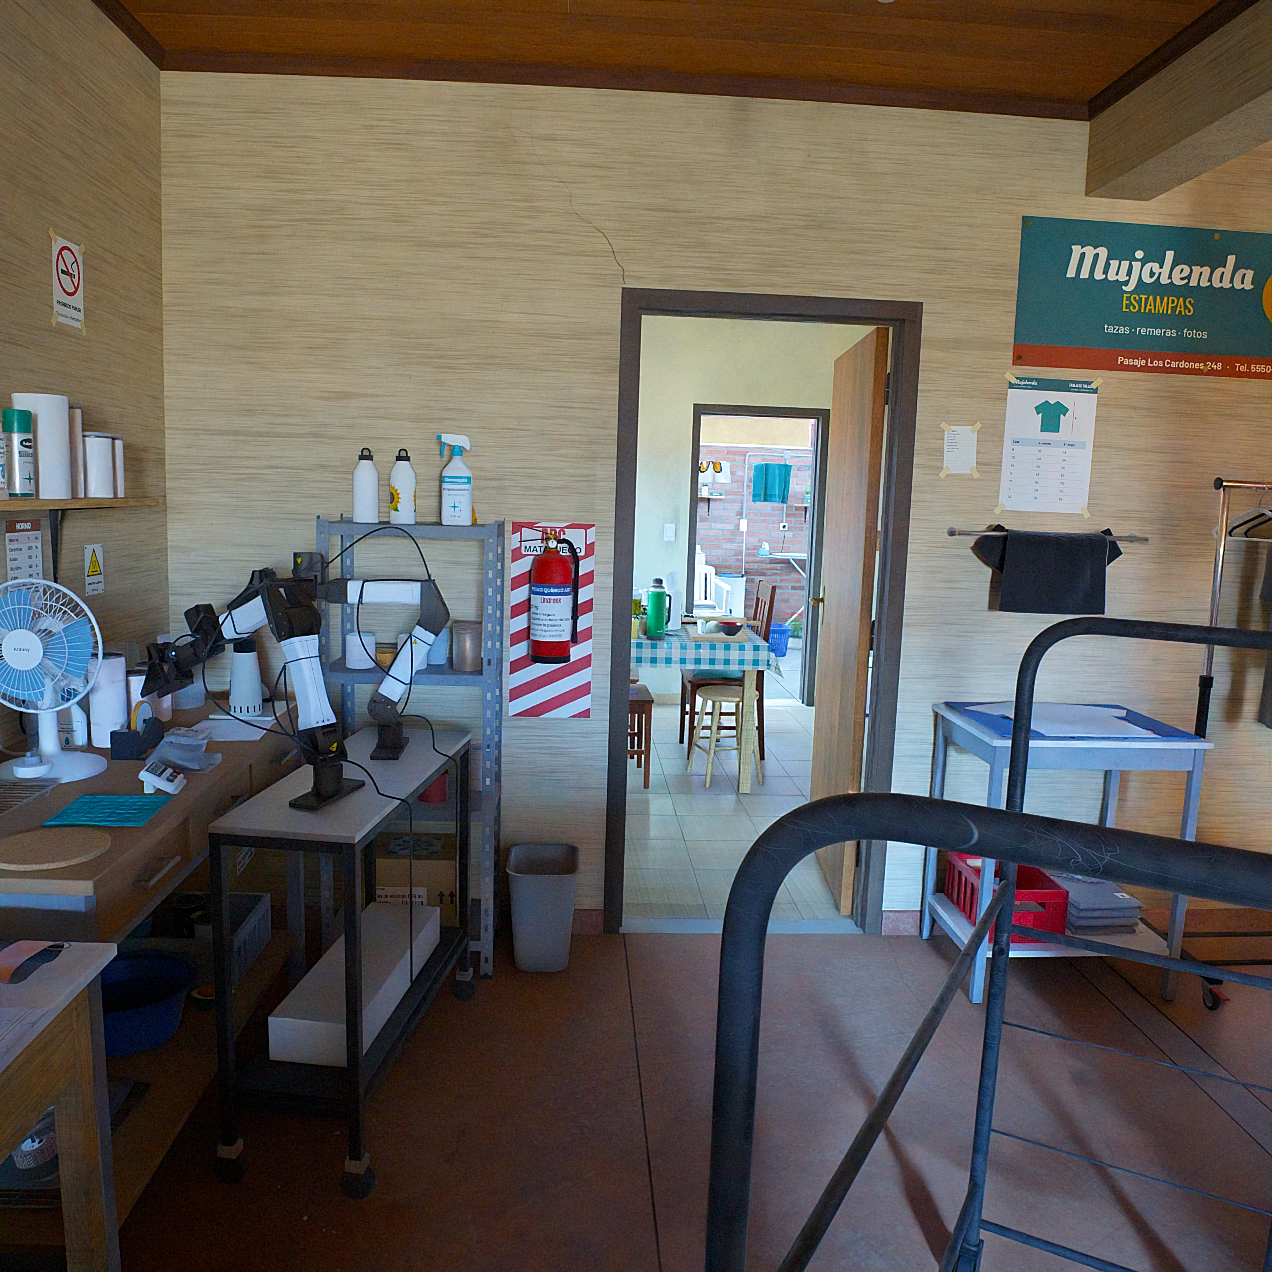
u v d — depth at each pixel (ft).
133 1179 5.762
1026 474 10.455
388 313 9.883
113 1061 6.957
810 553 23.035
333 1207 6.526
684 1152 7.233
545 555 9.887
